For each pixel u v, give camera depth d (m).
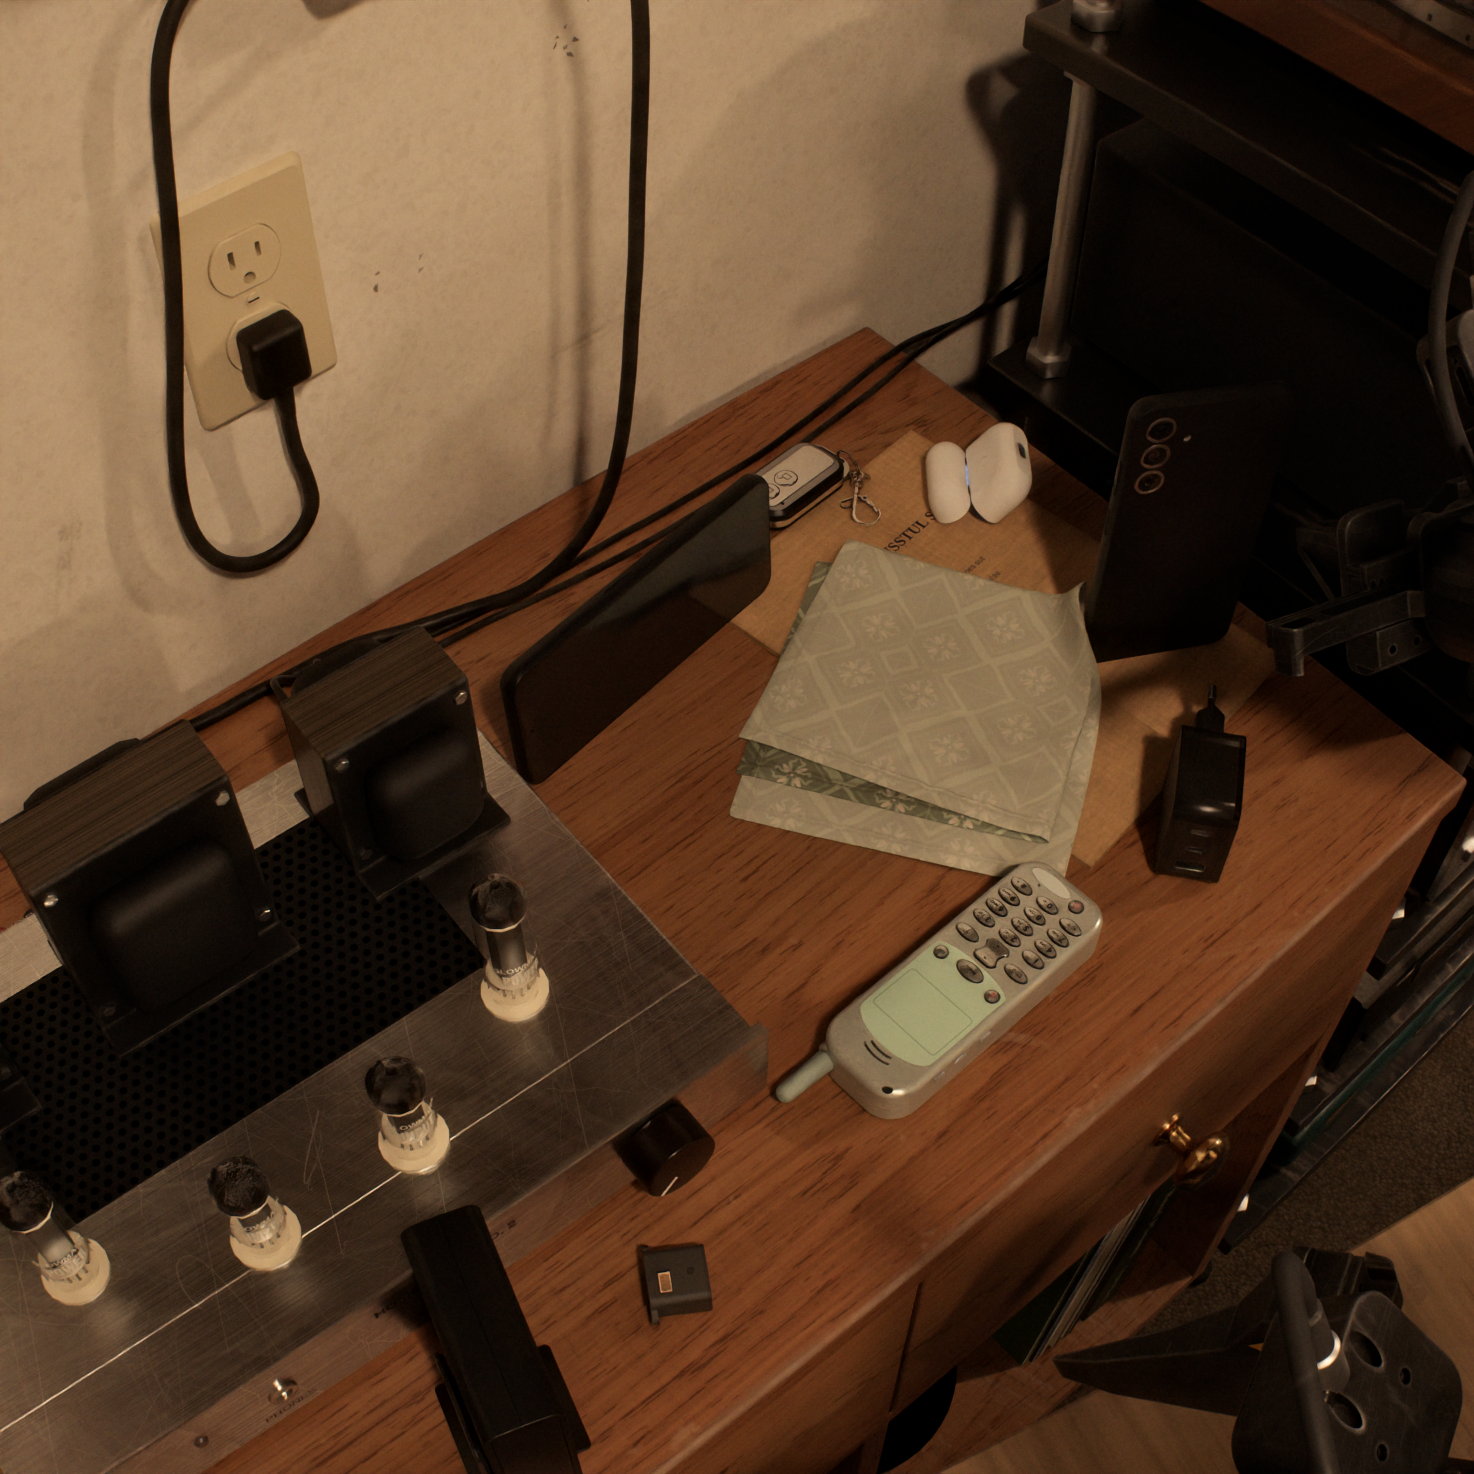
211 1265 0.634
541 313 0.879
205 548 0.798
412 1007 0.703
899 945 0.786
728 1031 0.699
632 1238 0.701
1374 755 0.853
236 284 0.733
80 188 0.659
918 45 0.937
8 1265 0.630
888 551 0.917
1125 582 0.837
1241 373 0.926
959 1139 0.729
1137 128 0.925
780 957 0.782
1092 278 0.978
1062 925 0.764
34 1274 0.628
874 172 0.981
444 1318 0.582
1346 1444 0.367
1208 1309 1.413
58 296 0.683
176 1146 0.663
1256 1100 1.110
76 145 0.646
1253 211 0.880
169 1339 0.615
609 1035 0.698
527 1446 0.575
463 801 0.715
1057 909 0.770
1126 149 0.912
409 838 0.710
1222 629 0.882
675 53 0.827
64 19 0.608
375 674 0.708
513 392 0.901
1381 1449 0.375
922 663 0.876
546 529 0.941
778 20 0.857
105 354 0.717
